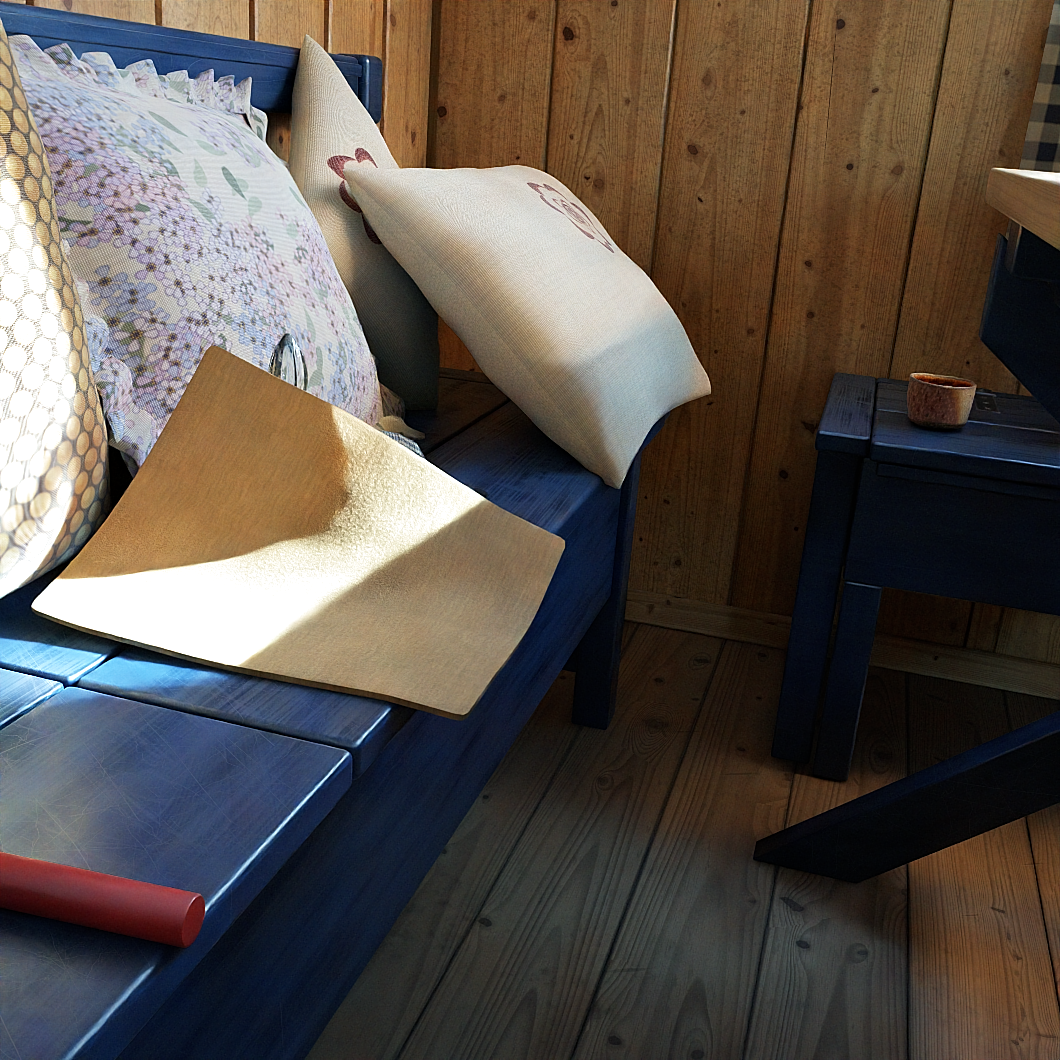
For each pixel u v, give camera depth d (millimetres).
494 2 1683
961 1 1510
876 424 1379
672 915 1195
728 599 1853
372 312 1172
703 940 1161
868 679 1755
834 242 1643
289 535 761
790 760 1507
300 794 556
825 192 1627
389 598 760
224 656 677
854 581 1383
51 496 697
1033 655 1733
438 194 1110
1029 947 1183
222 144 942
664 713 1609
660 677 1714
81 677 659
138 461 785
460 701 654
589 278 1183
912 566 1356
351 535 770
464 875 1235
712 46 1614
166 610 712
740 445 1771
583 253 1203
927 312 1634
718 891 1238
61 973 432
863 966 1140
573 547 1231
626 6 1631
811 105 1601
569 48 1673
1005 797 1186
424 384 1273
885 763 1519
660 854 1295
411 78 1664
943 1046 1044
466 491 802
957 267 1605
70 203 802
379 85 1415
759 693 1687
